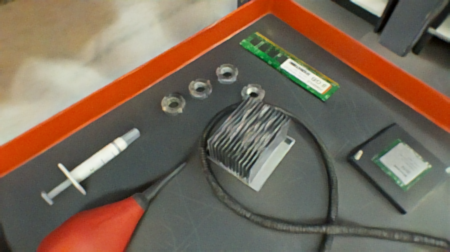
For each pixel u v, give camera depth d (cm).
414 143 30.1
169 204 28.2
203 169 28.8
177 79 36.2
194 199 28.4
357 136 31.7
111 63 33.7
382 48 147.9
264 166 29.3
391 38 142.8
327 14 161.7
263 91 34.0
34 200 28.7
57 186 28.2
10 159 29.6
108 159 29.9
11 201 28.7
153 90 35.4
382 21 147.9
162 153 31.0
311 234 26.6
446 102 30.2
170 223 27.3
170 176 26.5
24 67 27.6
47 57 28.4
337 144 31.2
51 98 31.6
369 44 149.5
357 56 35.3
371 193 28.5
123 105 34.3
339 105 33.8
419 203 27.1
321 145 30.3
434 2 120.6
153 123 33.0
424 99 31.9
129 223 24.0
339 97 34.3
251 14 40.1
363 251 25.8
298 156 30.6
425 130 31.9
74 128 32.4
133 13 31.5
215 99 34.5
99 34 30.4
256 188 28.1
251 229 26.9
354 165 29.5
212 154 29.8
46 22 26.3
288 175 29.5
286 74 36.0
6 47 25.6
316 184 29.0
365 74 35.8
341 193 28.5
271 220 26.5
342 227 25.4
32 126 32.3
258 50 38.1
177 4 34.5
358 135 31.7
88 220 22.8
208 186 29.0
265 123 28.0
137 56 35.6
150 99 34.7
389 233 25.8
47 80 29.9
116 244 22.9
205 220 27.4
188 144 31.5
